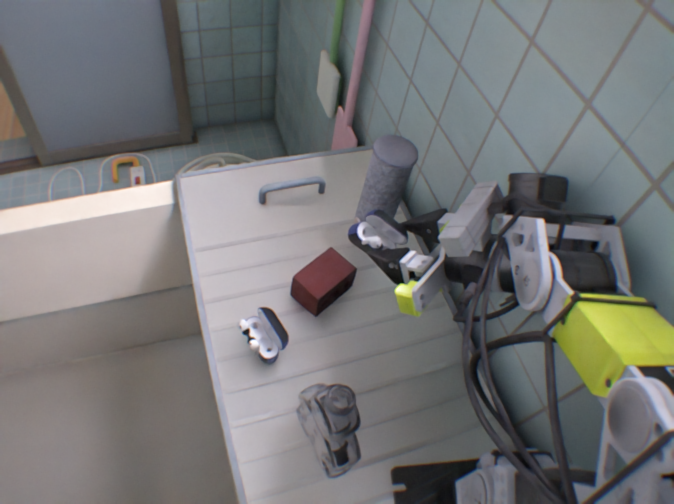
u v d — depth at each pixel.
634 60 0.357
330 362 0.627
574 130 0.438
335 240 0.741
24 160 1.553
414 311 0.477
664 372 0.263
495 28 0.515
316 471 0.547
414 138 0.758
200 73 1.550
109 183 1.542
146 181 1.566
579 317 0.316
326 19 1.041
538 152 0.493
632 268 0.402
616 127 0.390
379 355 0.642
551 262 0.365
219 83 1.607
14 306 0.828
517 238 0.417
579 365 0.310
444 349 0.659
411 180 0.798
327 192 0.795
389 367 0.634
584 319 0.310
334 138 1.067
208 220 0.733
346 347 0.643
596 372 0.290
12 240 0.705
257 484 0.531
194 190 0.763
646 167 0.369
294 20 1.291
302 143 1.462
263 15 1.449
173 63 1.407
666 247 0.364
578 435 0.505
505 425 0.331
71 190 1.507
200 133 1.723
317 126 1.271
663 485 0.236
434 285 0.486
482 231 0.450
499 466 0.402
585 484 0.301
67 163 1.569
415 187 0.789
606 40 0.379
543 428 0.566
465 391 0.626
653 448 0.221
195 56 1.492
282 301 0.670
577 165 0.443
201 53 1.490
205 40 1.457
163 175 1.590
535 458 0.427
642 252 0.389
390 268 0.517
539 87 0.471
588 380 0.298
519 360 0.594
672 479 0.243
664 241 0.365
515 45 0.490
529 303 0.374
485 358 0.369
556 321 0.334
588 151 0.427
